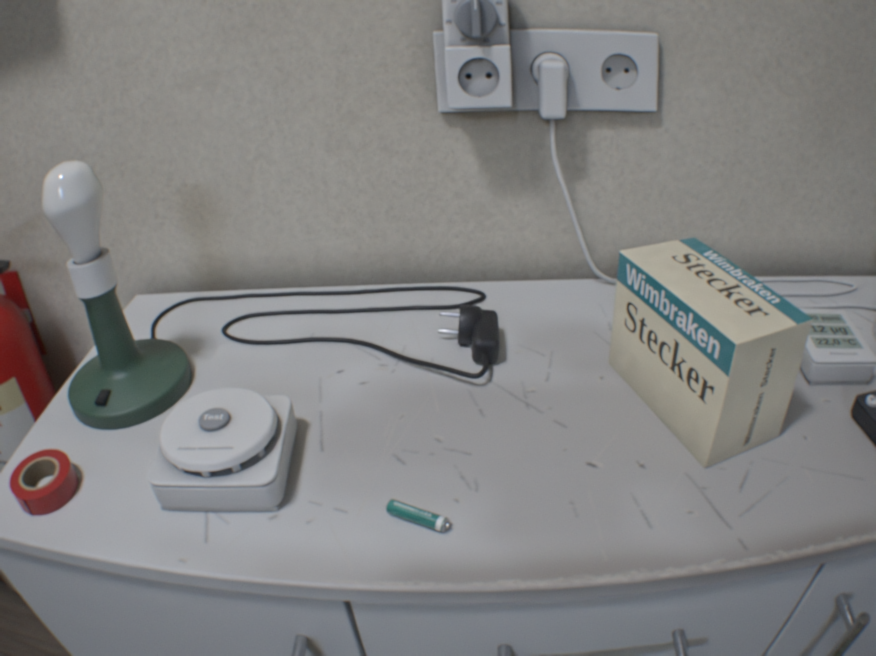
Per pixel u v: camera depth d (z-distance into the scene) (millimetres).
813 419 454
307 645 414
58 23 570
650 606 371
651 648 403
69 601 427
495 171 652
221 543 394
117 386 516
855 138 593
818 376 484
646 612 375
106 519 409
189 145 649
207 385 556
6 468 453
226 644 427
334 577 369
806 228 657
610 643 397
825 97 574
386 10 570
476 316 573
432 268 713
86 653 483
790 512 374
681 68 580
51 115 628
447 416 503
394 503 410
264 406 453
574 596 358
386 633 396
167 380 533
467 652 406
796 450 426
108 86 612
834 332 510
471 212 677
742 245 675
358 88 613
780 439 440
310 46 591
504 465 450
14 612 1171
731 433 415
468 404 515
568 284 682
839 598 372
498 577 363
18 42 578
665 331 450
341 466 459
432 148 643
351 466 459
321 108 625
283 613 392
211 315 671
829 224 651
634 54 567
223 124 636
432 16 572
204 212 690
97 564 380
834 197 633
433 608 376
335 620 391
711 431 410
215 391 472
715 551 358
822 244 665
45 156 655
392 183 664
